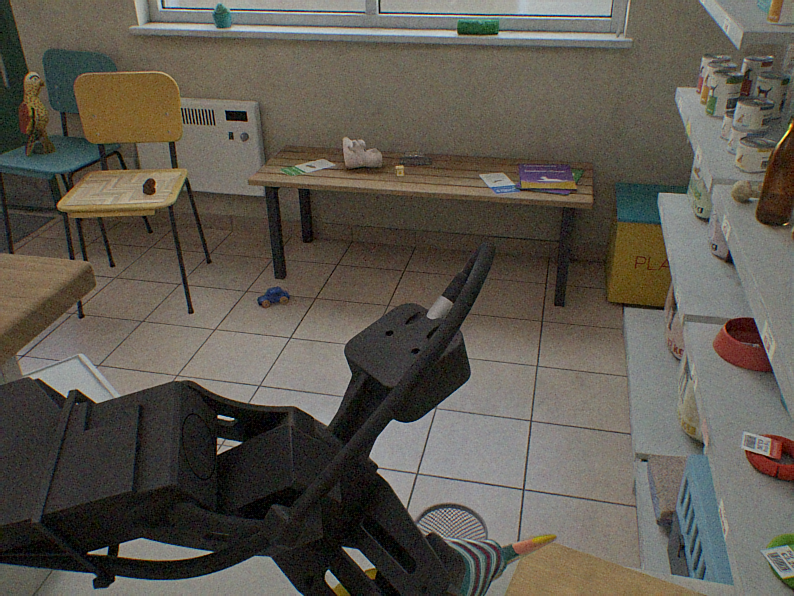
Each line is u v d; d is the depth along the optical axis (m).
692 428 1.988
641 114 2.881
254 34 3.032
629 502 1.991
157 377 2.527
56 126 3.505
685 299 1.817
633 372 2.301
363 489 0.352
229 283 3.102
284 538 0.276
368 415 0.345
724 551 1.335
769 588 1.089
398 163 3.028
